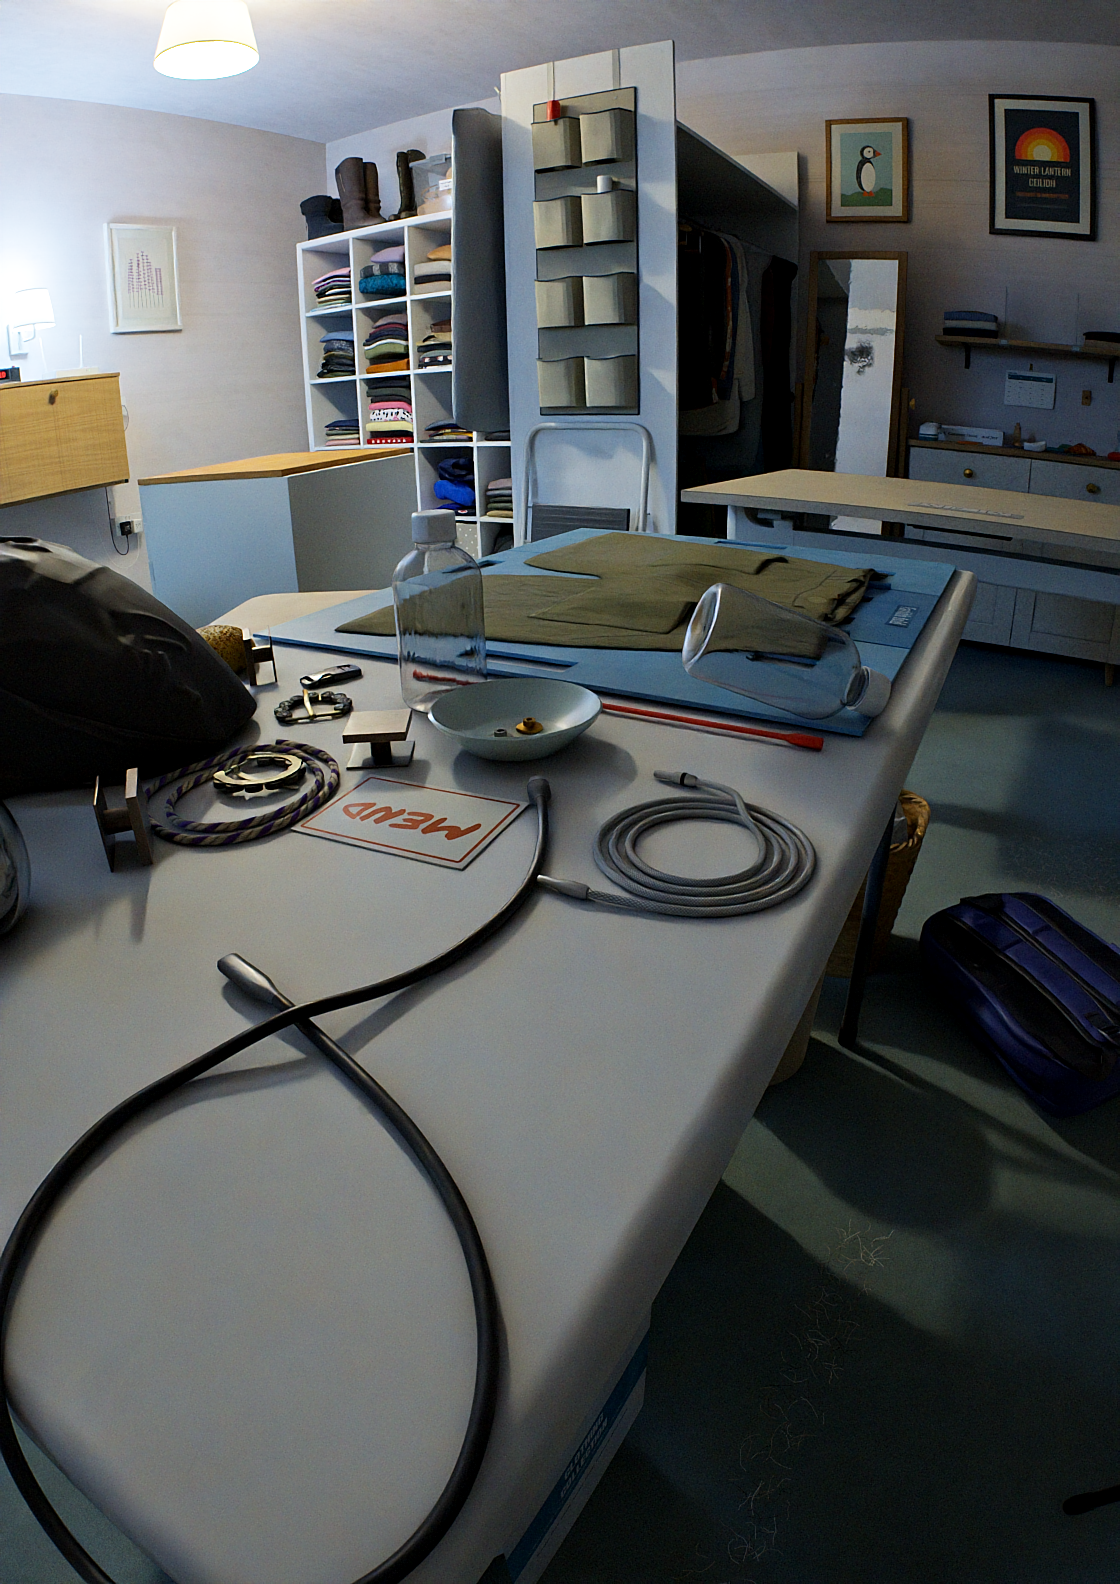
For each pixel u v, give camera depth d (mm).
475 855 415
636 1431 767
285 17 2425
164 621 520
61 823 451
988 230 2831
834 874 395
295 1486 153
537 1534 526
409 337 3768
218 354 3877
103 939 350
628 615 774
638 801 467
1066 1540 584
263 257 3944
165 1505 144
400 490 2958
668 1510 683
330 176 4128
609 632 734
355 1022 306
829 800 463
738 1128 278
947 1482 674
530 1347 190
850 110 2878
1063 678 2983
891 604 847
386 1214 228
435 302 3846
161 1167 238
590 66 2092
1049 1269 896
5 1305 183
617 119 2075
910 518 1603
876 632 748
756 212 3194
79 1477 149
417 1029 303
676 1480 713
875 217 3002
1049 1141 1088
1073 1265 895
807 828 434
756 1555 631
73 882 393
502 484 3871
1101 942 1300
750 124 3088
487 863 410
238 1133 254
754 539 1944
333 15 2468
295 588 2497
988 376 3061
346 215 3713
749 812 444
